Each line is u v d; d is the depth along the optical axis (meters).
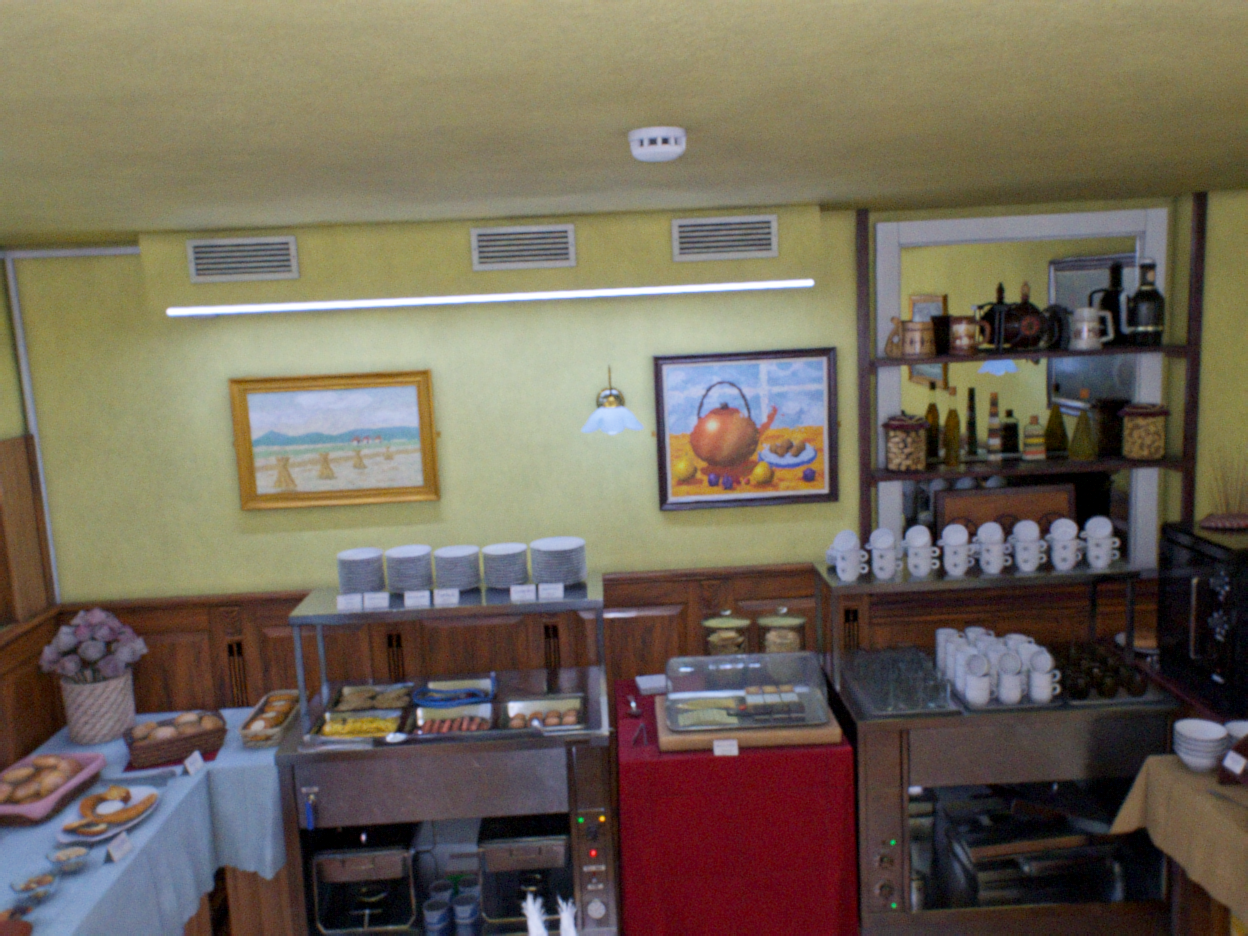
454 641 4.288
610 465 4.226
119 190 2.467
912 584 3.875
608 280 3.799
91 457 4.155
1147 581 4.341
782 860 3.561
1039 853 3.837
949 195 3.665
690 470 4.229
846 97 1.689
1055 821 3.897
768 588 4.295
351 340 4.118
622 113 1.733
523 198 3.046
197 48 1.202
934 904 3.778
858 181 3.024
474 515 4.240
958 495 4.412
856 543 3.893
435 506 4.229
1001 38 1.338
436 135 1.868
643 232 3.777
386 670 4.296
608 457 4.221
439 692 4.139
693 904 3.572
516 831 3.823
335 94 1.482
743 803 3.513
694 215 3.773
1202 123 2.215
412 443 4.169
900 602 4.309
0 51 1.186
